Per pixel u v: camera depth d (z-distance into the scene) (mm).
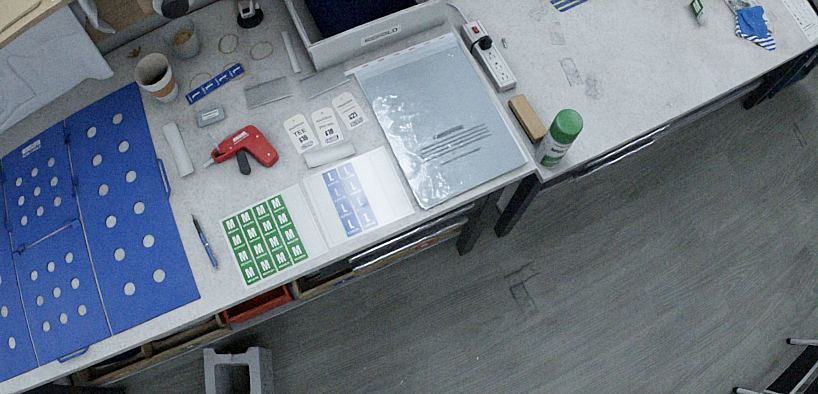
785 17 1538
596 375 1891
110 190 1164
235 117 1225
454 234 1860
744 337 1917
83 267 1104
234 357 1727
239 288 1100
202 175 1180
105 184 1173
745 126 2228
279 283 1108
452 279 2011
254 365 1720
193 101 1236
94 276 1102
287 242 1131
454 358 1918
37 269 1100
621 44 1460
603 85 1415
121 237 1128
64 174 1177
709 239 2055
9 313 1061
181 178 1177
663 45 1464
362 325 1956
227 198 1163
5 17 752
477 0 1500
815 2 2561
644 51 1455
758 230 2065
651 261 2028
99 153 1194
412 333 1948
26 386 1009
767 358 1880
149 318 1072
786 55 1479
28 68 1052
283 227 1141
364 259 1291
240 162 1168
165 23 1335
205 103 1237
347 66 1267
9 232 1131
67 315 1067
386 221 1147
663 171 2151
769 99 2282
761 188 2129
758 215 2087
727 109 2254
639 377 1883
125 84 1259
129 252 1118
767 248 2038
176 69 1269
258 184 1173
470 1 1499
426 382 1891
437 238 1815
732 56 1462
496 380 1892
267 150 1170
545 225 2077
